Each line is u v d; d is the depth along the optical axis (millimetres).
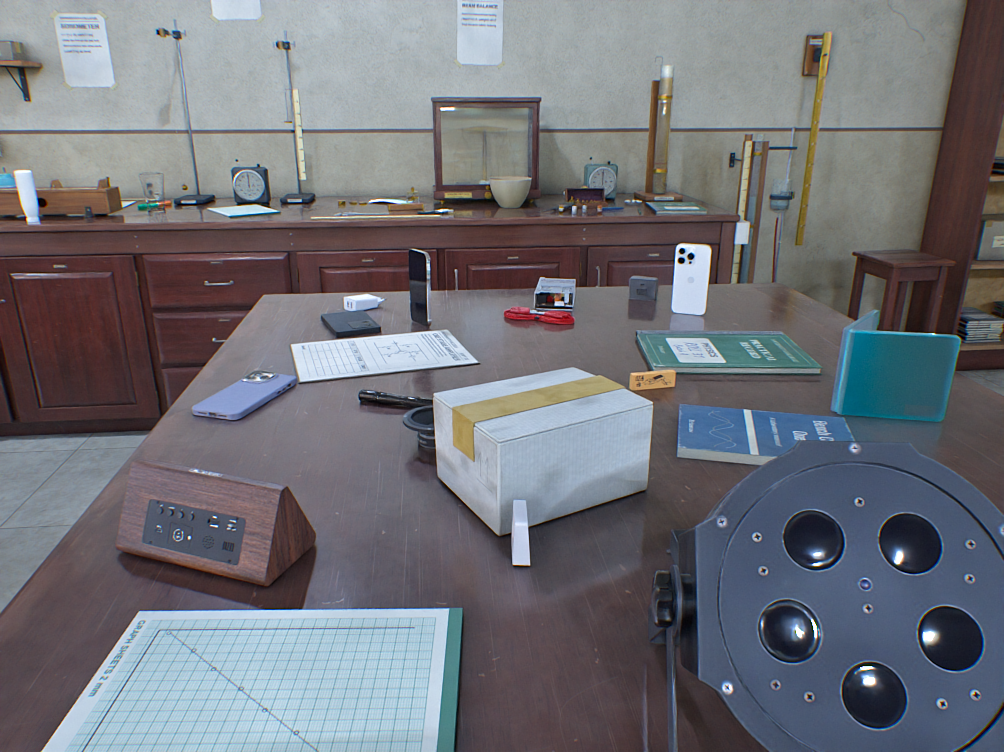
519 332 1466
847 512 459
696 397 1144
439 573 717
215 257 2928
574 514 820
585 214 3074
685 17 3544
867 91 3747
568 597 683
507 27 3481
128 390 3069
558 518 812
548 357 1323
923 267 3500
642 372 1174
